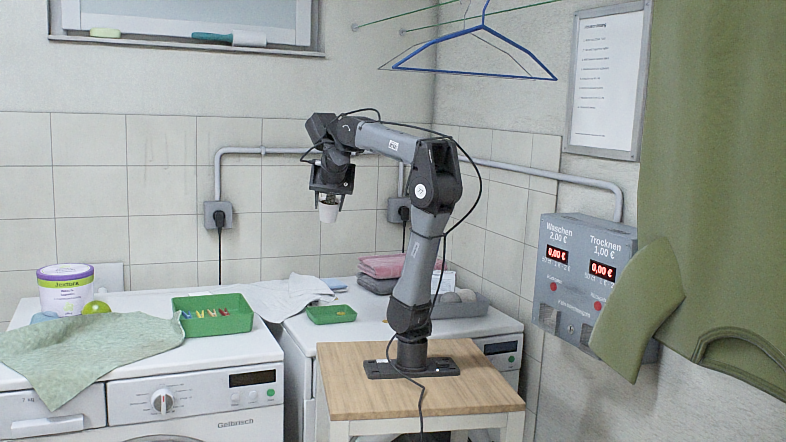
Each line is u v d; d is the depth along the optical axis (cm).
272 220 206.2
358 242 219.7
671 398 129.1
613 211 143.3
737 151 79.4
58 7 178.4
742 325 80.6
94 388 128.0
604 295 131.1
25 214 177.1
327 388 118.4
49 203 179.1
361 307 177.1
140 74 183.2
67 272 157.8
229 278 204.0
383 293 187.9
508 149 179.9
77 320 144.8
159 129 187.5
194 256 198.3
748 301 79.4
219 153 193.8
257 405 142.9
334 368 127.6
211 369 137.9
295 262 211.9
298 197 208.3
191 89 189.6
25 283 180.2
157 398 131.3
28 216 177.5
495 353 166.8
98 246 186.5
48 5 174.8
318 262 215.2
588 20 147.9
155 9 187.0
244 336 151.2
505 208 182.2
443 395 117.6
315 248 213.9
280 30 201.6
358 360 132.2
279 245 208.7
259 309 171.4
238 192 200.2
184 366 134.7
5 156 172.5
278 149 201.0
